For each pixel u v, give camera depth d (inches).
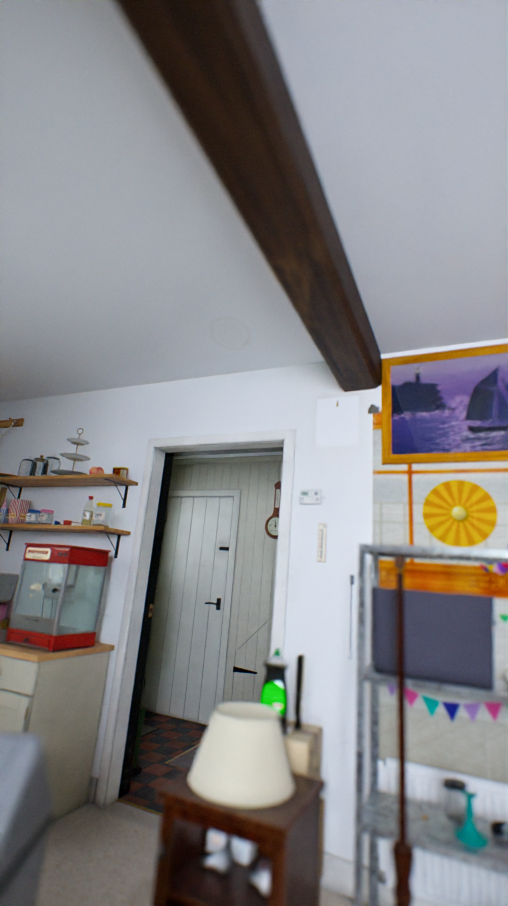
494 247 66.77
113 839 84.56
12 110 52.21
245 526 168.30
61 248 74.33
